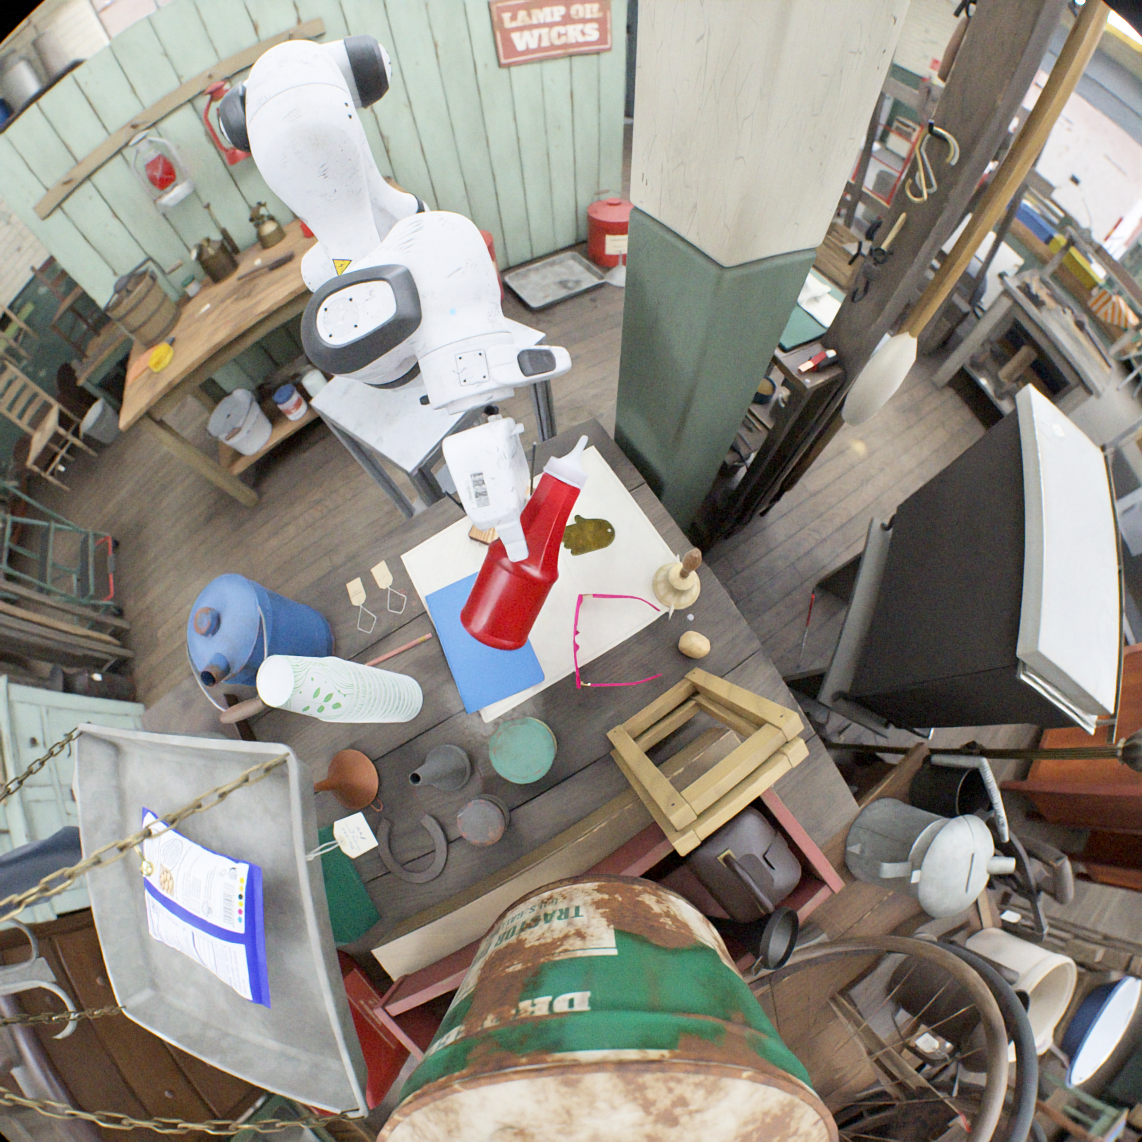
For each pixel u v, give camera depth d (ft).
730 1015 0.624
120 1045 1.327
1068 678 1.207
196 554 5.489
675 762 1.992
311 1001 0.704
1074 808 2.850
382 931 1.927
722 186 0.970
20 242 2.653
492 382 1.097
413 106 3.368
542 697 2.291
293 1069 0.583
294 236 3.771
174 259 3.256
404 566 2.522
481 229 5.763
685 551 2.485
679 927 1.055
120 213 2.221
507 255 6.492
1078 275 3.215
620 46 3.410
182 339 3.379
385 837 2.069
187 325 3.457
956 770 1.813
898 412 5.743
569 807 2.127
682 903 1.292
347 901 1.783
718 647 2.328
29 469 5.819
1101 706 1.141
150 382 3.226
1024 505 1.696
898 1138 0.492
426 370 1.100
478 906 1.676
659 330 1.790
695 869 1.354
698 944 0.973
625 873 1.439
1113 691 1.134
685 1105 0.400
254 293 3.449
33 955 0.407
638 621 2.382
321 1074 0.595
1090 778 2.605
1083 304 3.407
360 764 2.125
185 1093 1.491
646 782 1.612
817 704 4.618
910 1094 0.663
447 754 2.112
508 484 1.018
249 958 0.648
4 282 2.914
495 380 1.096
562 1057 0.485
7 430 5.323
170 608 5.258
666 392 2.069
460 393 1.091
